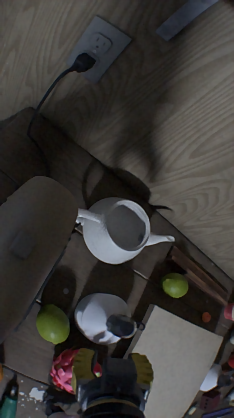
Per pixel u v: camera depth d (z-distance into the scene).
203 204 0.453
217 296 0.570
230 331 0.611
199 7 0.153
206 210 0.463
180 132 0.341
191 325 0.445
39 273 0.156
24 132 0.418
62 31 0.258
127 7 0.195
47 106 0.422
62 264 0.401
